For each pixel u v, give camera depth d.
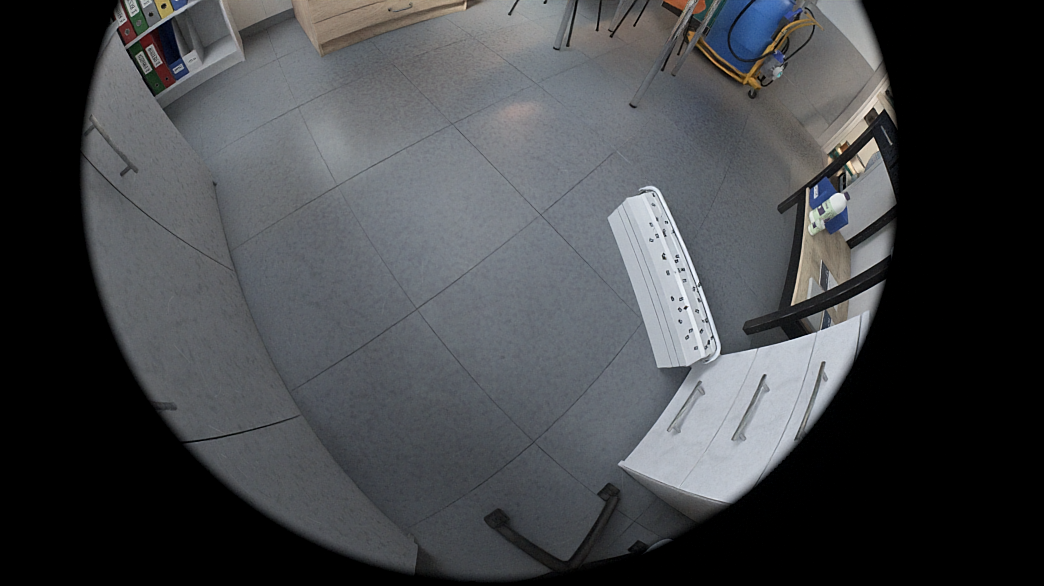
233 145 0.957
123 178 0.287
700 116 1.489
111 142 0.236
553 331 0.769
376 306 0.744
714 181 1.201
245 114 1.055
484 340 0.735
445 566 0.306
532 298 0.819
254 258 0.743
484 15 1.739
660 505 0.429
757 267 0.955
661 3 2.601
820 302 0.487
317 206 0.883
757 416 0.312
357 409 0.574
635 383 0.688
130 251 0.249
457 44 1.497
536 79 1.404
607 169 1.138
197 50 1.048
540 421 0.617
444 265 0.843
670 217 0.843
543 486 0.501
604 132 1.258
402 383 0.637
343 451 0.495
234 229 0.777
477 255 0.875
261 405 0.377
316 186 0.923
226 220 0.786
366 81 1.248
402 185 0.975
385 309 0.744
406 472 0.493
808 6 1.339
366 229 0.868
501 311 0.787
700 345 0.622
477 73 1.368
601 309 0.819
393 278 0.798
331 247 0.816
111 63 0.269
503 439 0.581
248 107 1.080
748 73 1.774
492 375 0.682
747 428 0.308
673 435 0.478
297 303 0.701
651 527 0.376
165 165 0.483
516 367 0.701
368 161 1.010
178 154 0.579
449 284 0.813
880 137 0.482
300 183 0.918
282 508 0.183
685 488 0.287
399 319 0.735
